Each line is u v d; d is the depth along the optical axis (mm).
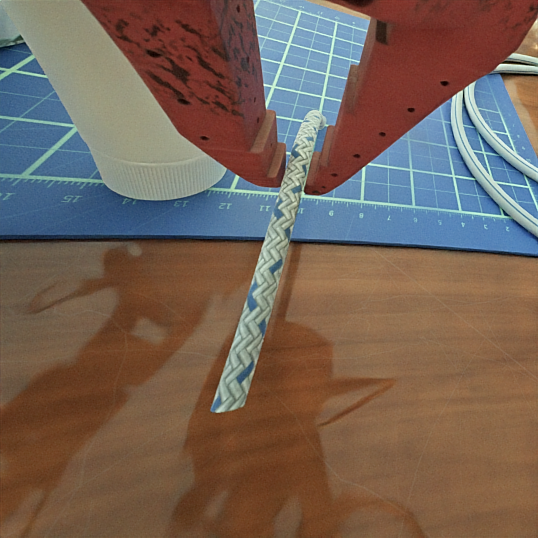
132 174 129
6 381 104
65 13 94
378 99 69
